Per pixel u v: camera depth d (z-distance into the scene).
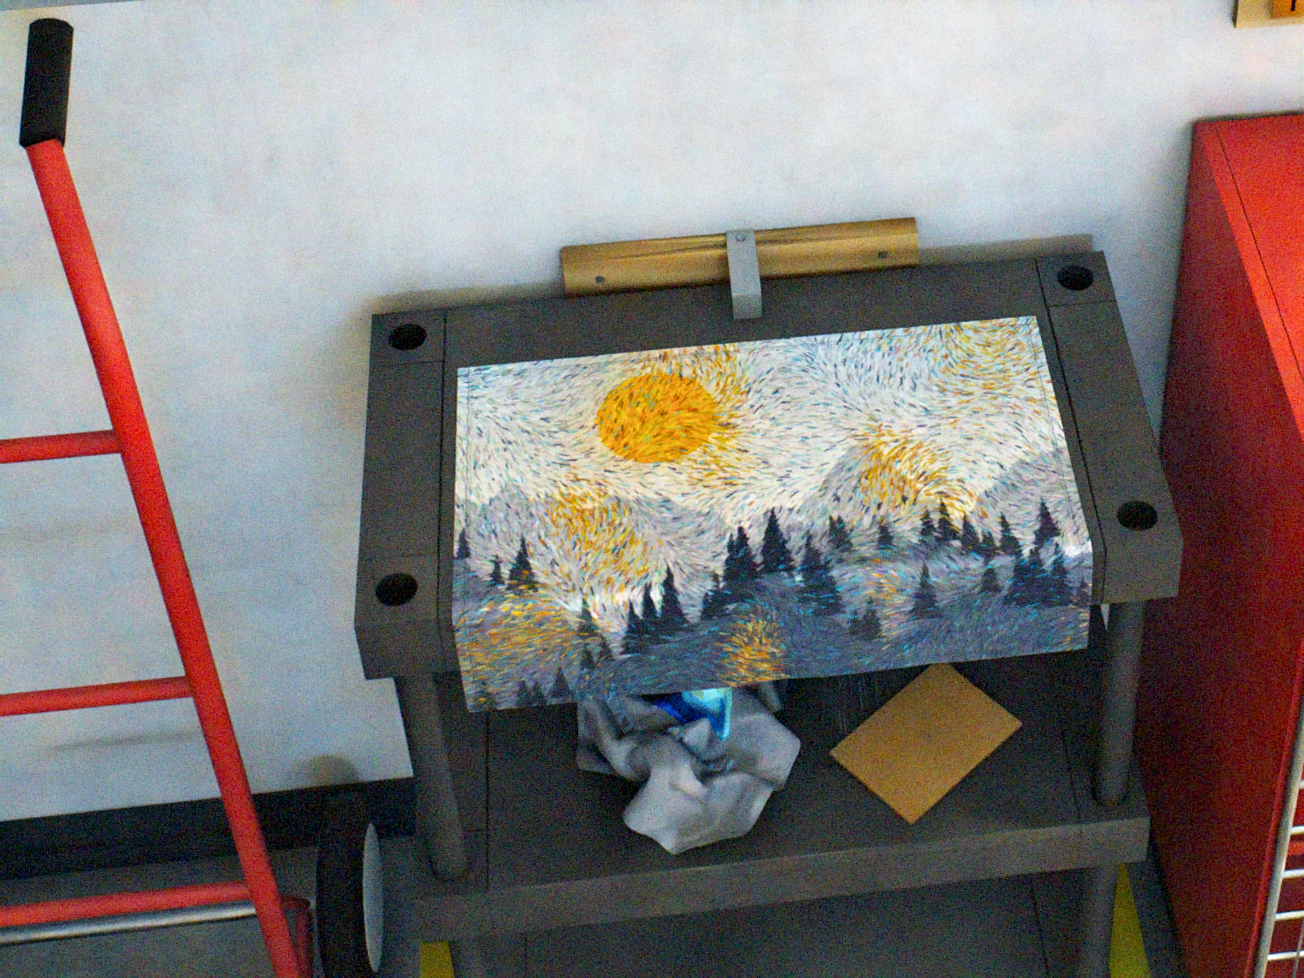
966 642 1.885
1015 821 2.075
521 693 1.850
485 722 2.147
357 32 1.885
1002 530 1.856
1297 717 1.876
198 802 2.457
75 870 2.501
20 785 2.407
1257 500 1.926
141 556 2.223
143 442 1.780
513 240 2.042
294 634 2.320
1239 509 1.992
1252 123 2.048
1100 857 2.108
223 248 2.004
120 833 2.472
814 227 2.075
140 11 1.845
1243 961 2.107
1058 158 2.067
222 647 2.318
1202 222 2.048
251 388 2.109
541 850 2.048
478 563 1.828
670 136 1.993
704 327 2.023
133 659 2.311
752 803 2.049
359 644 1.797
